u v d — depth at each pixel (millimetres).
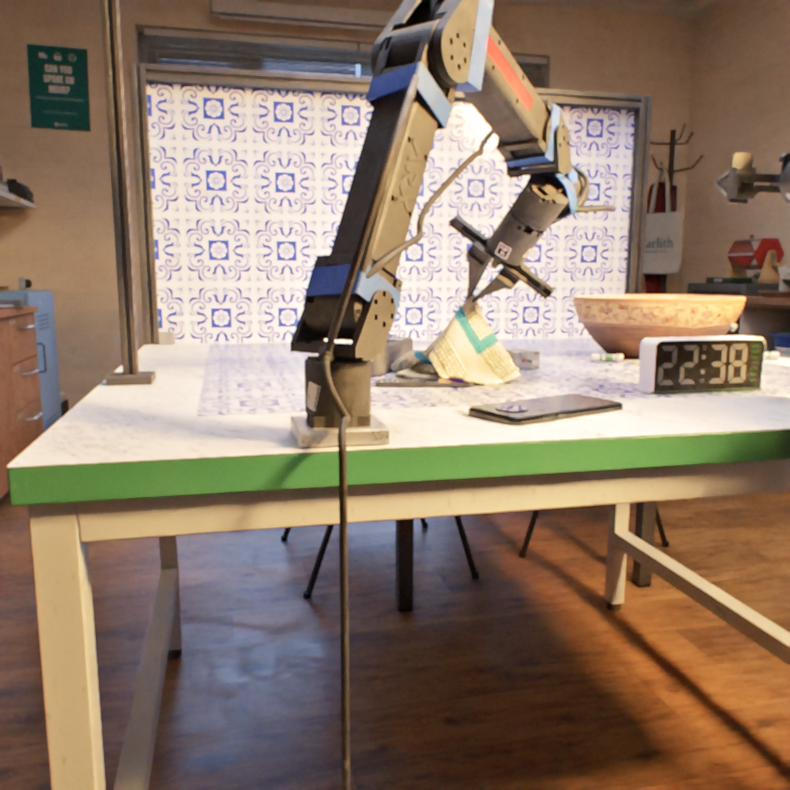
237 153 1595
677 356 931
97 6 3895
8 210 3772
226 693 1557
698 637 1804
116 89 961
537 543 2439
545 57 4496
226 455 612
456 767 1323
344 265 649
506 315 1792
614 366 1227
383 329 658
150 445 648
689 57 4689
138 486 599
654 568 1733
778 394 940
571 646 1758
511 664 1676
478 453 660
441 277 1741
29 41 3851
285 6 3955
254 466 617
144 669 1235
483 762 1337
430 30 687
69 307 4104
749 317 3514
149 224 1551
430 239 1720
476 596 2033
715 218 4553
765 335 3550
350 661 1687
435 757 1351
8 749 1371
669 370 931
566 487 697
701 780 1291
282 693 1557
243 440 669
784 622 1883
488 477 668
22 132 3912
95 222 4064
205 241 1610
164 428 721
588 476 700
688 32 4661
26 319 3106
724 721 1463
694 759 1347
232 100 1576
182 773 1306
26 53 3857
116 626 1853
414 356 1088
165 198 1578
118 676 1622
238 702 1524
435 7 754
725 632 1830
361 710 1497
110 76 956
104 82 3961
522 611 1942
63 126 3951
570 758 1349
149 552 2351
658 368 927
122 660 1689
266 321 1667
